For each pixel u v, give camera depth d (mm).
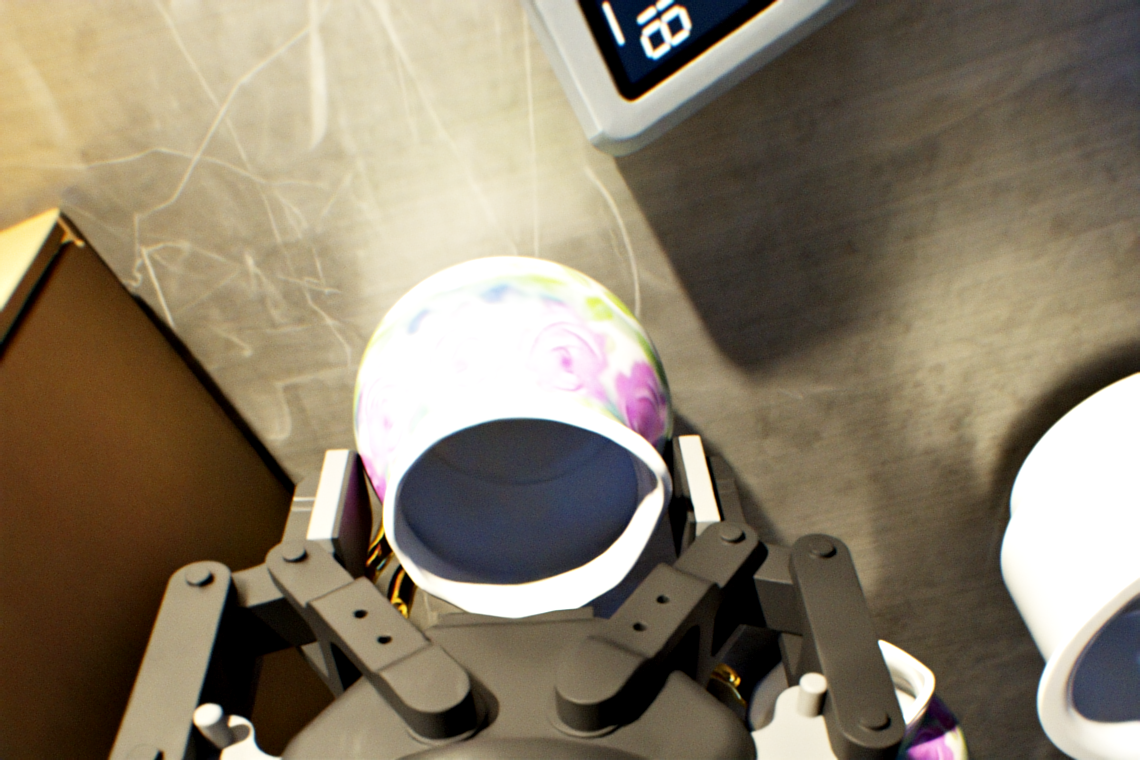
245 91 209
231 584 193
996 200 240
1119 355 276
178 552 219
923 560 330
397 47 205
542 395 197
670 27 185
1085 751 274
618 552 230
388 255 236
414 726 162
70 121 211
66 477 192
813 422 283
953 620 355
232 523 245
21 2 197
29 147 215
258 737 227
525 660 177
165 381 236
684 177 228
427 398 203
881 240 244
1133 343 273
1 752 158
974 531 322
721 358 265
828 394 276
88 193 222
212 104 210
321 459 279
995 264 252
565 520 272
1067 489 256
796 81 216
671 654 196
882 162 230
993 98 223
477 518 270
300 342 251
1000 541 326
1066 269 255
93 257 226
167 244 231
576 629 183
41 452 188
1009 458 300
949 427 289
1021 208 242
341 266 237
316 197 225
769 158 227
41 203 223
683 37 186
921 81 218
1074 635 235
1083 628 233
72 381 203
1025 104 224
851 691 170
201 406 248
